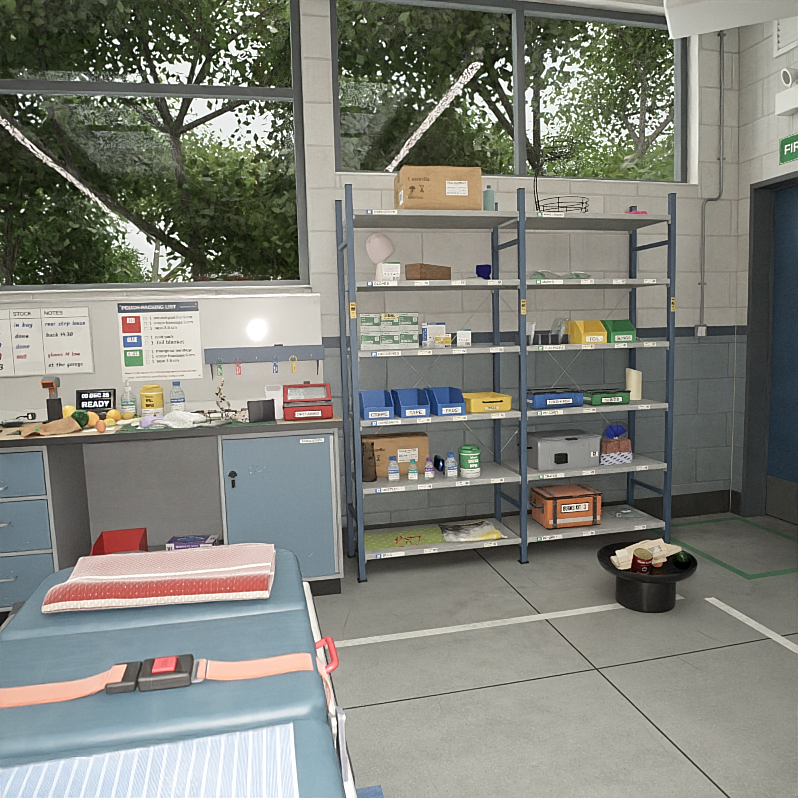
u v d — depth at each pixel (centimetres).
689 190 385.9
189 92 328.2
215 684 83.9
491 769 179.8
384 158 773.3
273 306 335.6
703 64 379.3
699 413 403.9
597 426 388.5
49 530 270.4
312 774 66.0
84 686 83.0
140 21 796.4
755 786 167.7
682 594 292.8
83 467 321.4
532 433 360.7
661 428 398.6
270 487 289.3
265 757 68.2
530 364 374.7
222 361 311.2
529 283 323.9
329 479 294.8
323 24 329.6
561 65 738.1
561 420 382.8
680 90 389.0
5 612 274.3
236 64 735.5
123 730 74.6
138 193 894.2
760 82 369.4
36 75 662.4
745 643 245.1
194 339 328.3
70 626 101.9
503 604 289.5
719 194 388.9
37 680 85.2
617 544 304.7
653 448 398.8
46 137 786.0
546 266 370.6
